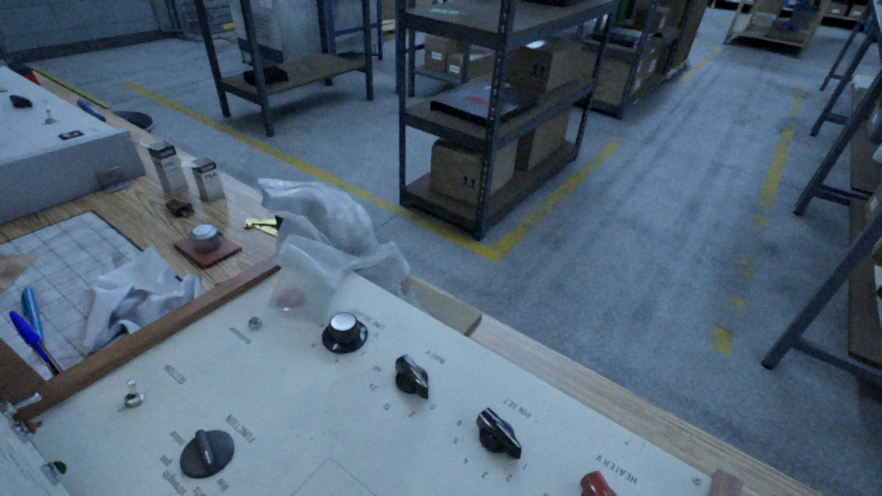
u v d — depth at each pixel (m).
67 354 0.515
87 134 0.778
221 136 2.992
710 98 4.206
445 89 3.965
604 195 2.687
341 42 4.169
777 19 6.757
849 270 1.418
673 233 2.416
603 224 2.443
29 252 0.646
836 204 2.771
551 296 1.975
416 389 0.399
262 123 3.189
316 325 0.460
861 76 4.219
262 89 2.833
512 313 1.880
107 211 0.735
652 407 0.508
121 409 0.376
